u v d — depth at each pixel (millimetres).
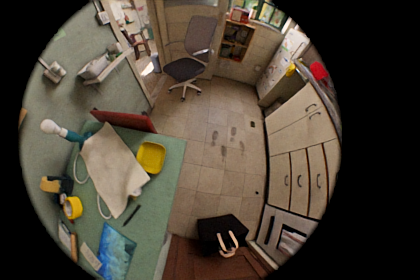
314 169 305
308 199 279
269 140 910
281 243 278
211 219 740
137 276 139
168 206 255
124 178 286
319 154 286
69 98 292
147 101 1154
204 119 1205
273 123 866
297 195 385
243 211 764
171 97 1384
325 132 250
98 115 338
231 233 486
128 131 362
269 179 810
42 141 187
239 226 532
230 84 1447
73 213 194
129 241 203
